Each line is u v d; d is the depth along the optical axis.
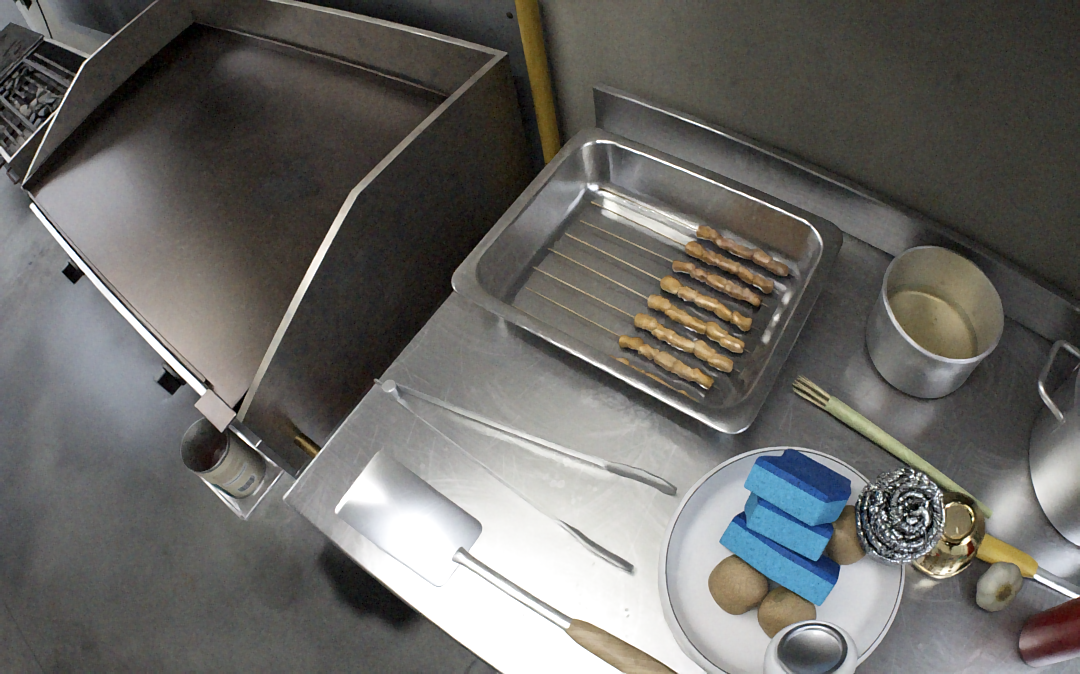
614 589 0.568
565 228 0.778
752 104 0.706
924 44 0.508
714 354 0.658
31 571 1.514
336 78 1.067
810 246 0.670
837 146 0.673
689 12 0.657
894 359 0.594
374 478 0.601
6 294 2.144
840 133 0.657
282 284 0.844
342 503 0.588
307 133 0.999
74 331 1.959
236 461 0.783
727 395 0.647
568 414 0.661
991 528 0.531
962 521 0.486
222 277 0.868
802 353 0.659
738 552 0.503
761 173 0.742
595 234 0.769
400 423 0.680
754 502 0.506
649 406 0.654
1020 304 0.613
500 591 0.580
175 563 1.497
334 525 0.631
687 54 0.706
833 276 0.700
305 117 1.023
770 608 0.495
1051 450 0.506
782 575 0.479
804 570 0.475
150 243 0.933
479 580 0.588
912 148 0.607
